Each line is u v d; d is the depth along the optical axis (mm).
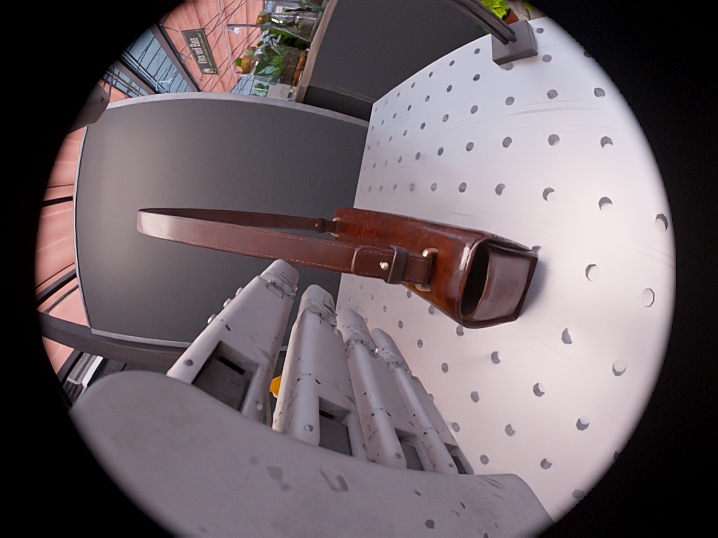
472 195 218
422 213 299
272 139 605
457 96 226
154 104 407
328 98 669
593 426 77
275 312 53
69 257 1596
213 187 589
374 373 62
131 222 506
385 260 129
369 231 229
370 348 87
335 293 859
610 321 88
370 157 470
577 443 83
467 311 159
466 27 624
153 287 599
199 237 126
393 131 379
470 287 213
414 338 298
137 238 531
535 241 153
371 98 659
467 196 225
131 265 544
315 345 53
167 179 521
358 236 257
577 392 101
